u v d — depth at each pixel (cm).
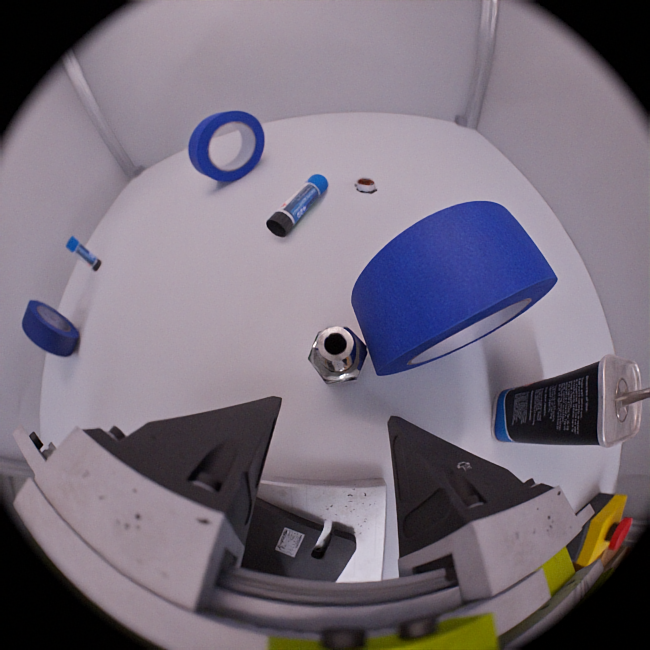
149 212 30.1
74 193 23.7
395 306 8.4
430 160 28.0
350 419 15.1
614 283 12.8
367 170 26.8
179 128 36.9
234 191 27.6
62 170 16.2
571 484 8.8
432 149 29.9
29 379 14.0
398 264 8.2
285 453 14.4
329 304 18.9
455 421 14.2
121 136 29.8
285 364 17.1
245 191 27.2
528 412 9.8
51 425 14.1
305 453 14.3
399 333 8.2
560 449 11.0
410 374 16.0
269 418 6.9
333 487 11.9
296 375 16.7
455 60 20.8
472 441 13.4
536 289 6.5
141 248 25.7
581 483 8.2
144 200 33.3
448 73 25.2
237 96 33.1
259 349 17.8
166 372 17.5
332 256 20.8
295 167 28.6
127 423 15.4
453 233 7.0
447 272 6.9
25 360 13.6
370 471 13.5
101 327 20.7
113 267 25.4
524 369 14.9
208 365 17.5
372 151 29.5
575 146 11.7
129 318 20.5
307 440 14.7
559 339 15.3
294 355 17.4
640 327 8.0
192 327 19.1
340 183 25.7
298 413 15.6
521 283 5.6
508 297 5.8
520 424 10.2
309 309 18.8
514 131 24.4
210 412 6.1
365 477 13.3
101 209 35.9
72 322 22.3
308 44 21.9
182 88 25.5
